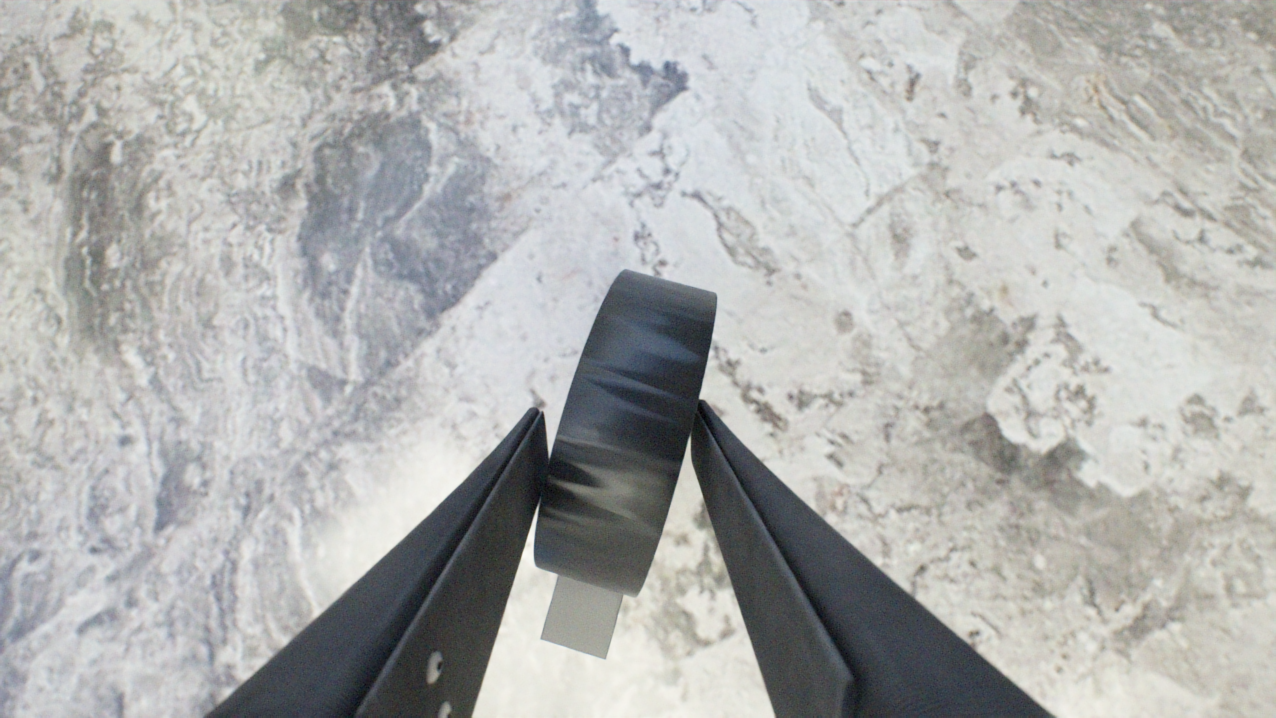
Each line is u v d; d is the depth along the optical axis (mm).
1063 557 158
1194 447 162
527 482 87
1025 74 182
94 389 173
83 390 173
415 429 168
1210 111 178
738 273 173
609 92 184
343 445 168
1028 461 162
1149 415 163
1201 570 156
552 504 86
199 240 180
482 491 67
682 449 83
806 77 184
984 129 179
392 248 178
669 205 178
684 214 177
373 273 176
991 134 179
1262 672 152
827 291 172
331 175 182
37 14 195
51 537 166
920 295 171
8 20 195
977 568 158
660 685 155
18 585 164
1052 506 160
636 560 89
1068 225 173
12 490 168
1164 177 175
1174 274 170
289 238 179
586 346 88
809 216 176
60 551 165
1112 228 173
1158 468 161
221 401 171
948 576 158
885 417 165
